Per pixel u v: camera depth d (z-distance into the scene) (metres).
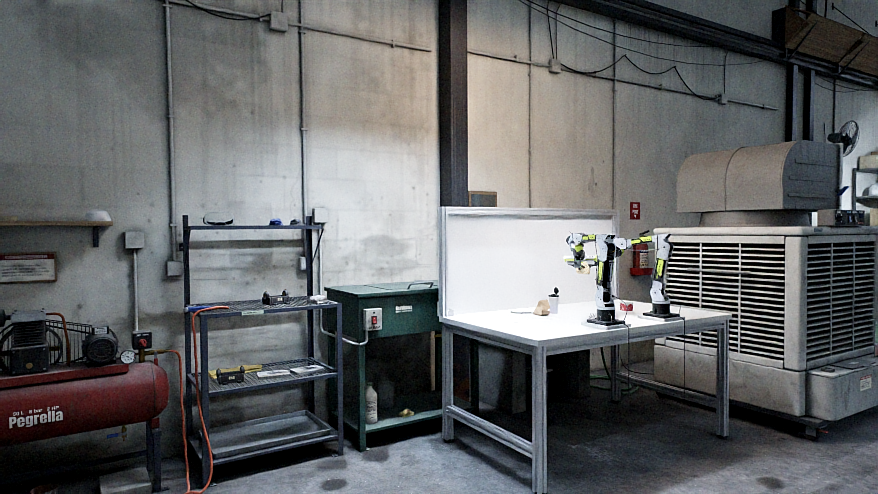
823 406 3.399
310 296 3.552
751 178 3.814
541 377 2.687
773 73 6.559
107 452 3.069
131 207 3.099
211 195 3.316
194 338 2.842
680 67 5.646
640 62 5.324
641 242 3.278
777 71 6.603
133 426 3.131
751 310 3.696
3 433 2.502
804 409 3.466
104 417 2.703
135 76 3.095
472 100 4.302
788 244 3.458
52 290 2.920
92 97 2.993
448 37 4.021
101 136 3.018
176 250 3.223
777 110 6.628
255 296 3.465
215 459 2.898
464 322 3.168
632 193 5.312
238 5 3.373
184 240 3.170
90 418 2.670
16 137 2.829
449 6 4.001
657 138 5.486
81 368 2.696
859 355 3.851
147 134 3.132
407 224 4.024
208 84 3.293
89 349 2.684
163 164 3.177
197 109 3.265
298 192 3.593
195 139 3.263
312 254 3.569
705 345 3.968
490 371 4.106
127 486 2.746
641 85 5.340
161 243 3.181
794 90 6.670
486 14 4.352
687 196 4.217
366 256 3.858
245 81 3.404
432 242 4.140
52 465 2.941
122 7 3.057
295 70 3.565
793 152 3.718
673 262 4.129
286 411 3.587
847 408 3.456
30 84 2.854
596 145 5.038
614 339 2.938
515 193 4.551
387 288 3.468
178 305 3.236
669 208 5.613
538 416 2.671
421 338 4.109
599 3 4.867
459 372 4.114
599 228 4.077
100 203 3.022
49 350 2.789
